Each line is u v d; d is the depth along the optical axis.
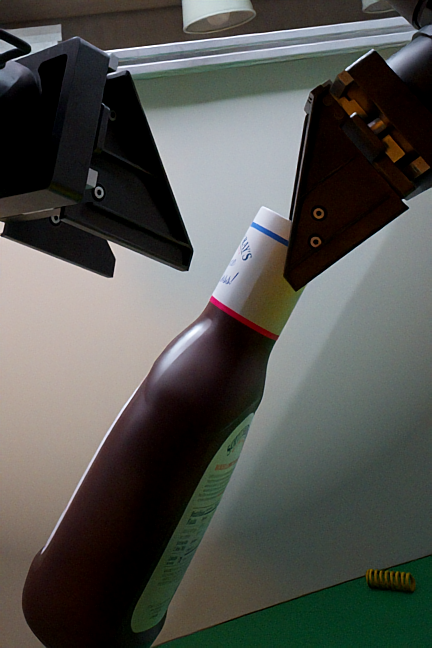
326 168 0.490
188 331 0.495
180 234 0.449
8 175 0.409
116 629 0.445
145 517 0.444
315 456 0.960
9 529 0.861
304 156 0.481
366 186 0.485
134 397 0.473
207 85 1.025
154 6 4.576
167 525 0.446
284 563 0.926
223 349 0.481
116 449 0.458
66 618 0.445
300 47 1.035
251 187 1.011
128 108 0.436
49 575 0.454
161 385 0.466
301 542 0.935
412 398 1.006
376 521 0.962
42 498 0.875
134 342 0.933
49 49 0.419
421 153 0.458
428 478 0.990
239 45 1.015
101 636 0.442
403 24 1.082
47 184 0.377
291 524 0.936
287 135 1.039
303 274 0.480
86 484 0.463
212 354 0.478
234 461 0.491
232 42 1.012
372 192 0.484
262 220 0.499
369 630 0.825
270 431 0.952
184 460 0.448
